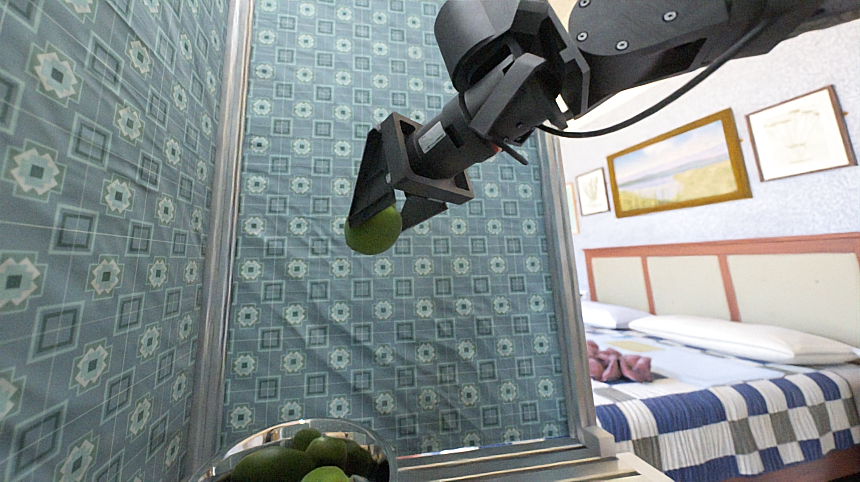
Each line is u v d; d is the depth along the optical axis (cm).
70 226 20.5
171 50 32.2
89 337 22.2
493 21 21.3
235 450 33.5
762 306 160.7
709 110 188.1
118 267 25.0
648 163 223.7
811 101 146.5
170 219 32.4
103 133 23.2
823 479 107.5
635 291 229.6
